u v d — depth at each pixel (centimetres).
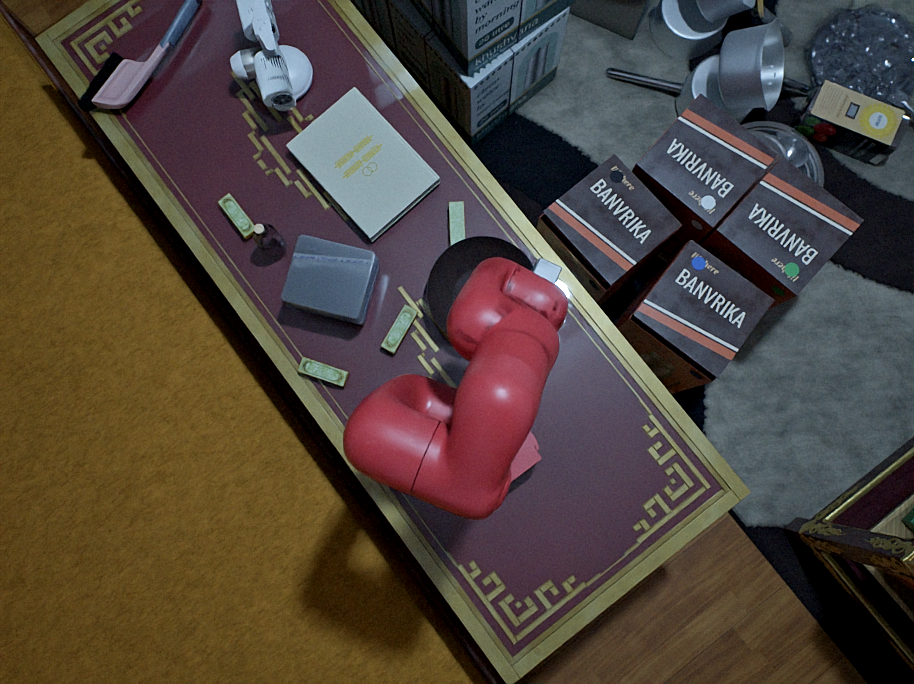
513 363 69.2
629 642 169.4
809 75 187.2
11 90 147.9
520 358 70.4
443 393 91.4
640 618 170.1
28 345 139.7
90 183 144.3
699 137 140.5
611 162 140.4
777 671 167.2
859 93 174.8
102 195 143.8
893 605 157.2
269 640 129.7
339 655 128.9
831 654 167.2
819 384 175.5
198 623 130.7
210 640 130.2
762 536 170.9
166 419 136.5
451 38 151.5
